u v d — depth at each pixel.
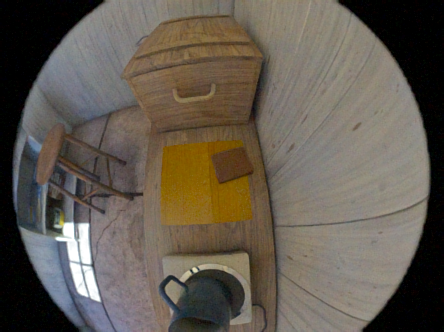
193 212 0.427
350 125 0.125
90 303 0.572
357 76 0.089
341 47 0.087
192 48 0.271
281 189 0.361
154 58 0.263
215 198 0.440
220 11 0.490
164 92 0.340
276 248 0.397
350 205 0.136
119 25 0.401
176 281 0.247
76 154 1.014
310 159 0.226
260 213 0.427
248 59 0.268
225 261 0.323
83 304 0.538
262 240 0.402
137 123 1.089
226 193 0.444
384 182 0.082
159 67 0.261
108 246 0.784
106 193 0.904
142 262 0.768
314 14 0.087
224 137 0.505
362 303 0.062
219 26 0.336
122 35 0.492
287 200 0.328
